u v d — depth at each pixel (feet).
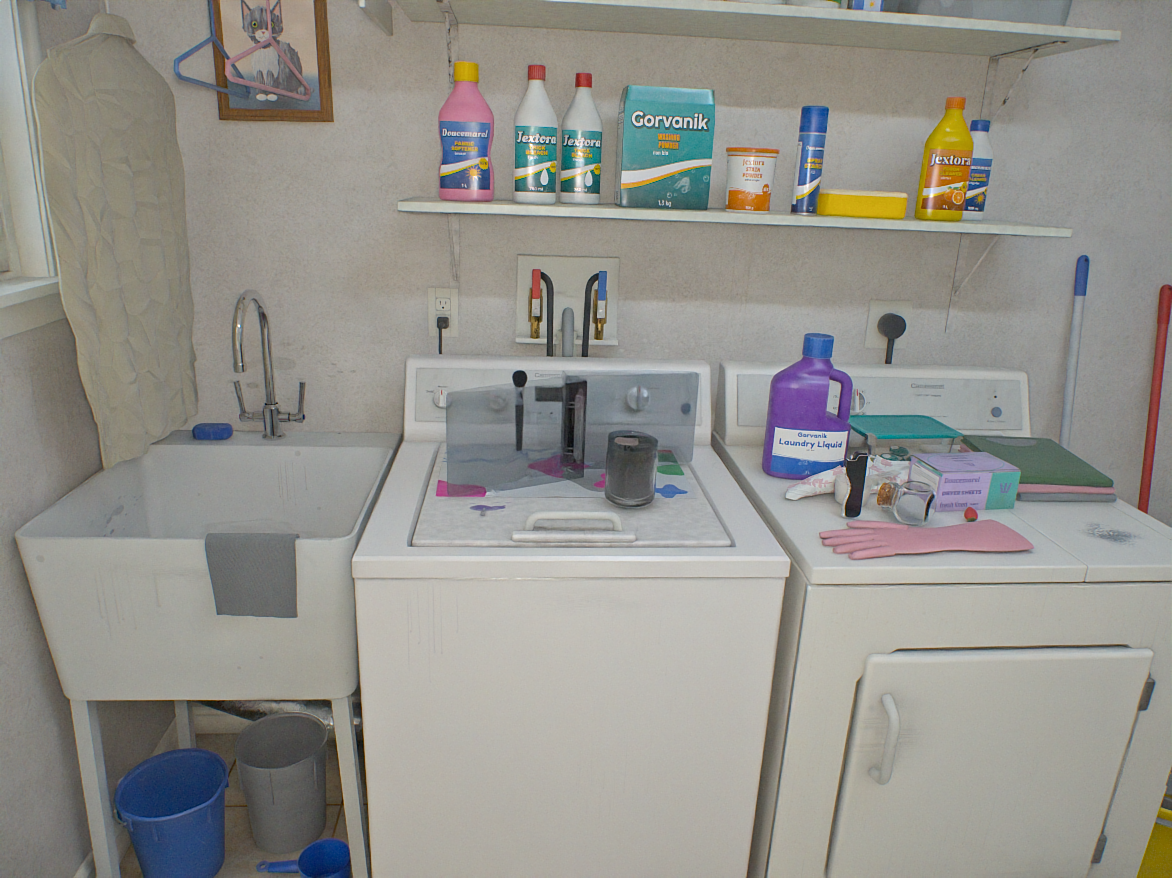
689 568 4.251
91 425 5.519
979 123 5.826
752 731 4.617
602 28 5.667
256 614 4.677
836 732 4.514
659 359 6.154
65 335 5.177
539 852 4.764
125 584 4.633
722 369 6.135
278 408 6.223
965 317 6.666
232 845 6.058
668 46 5.862
